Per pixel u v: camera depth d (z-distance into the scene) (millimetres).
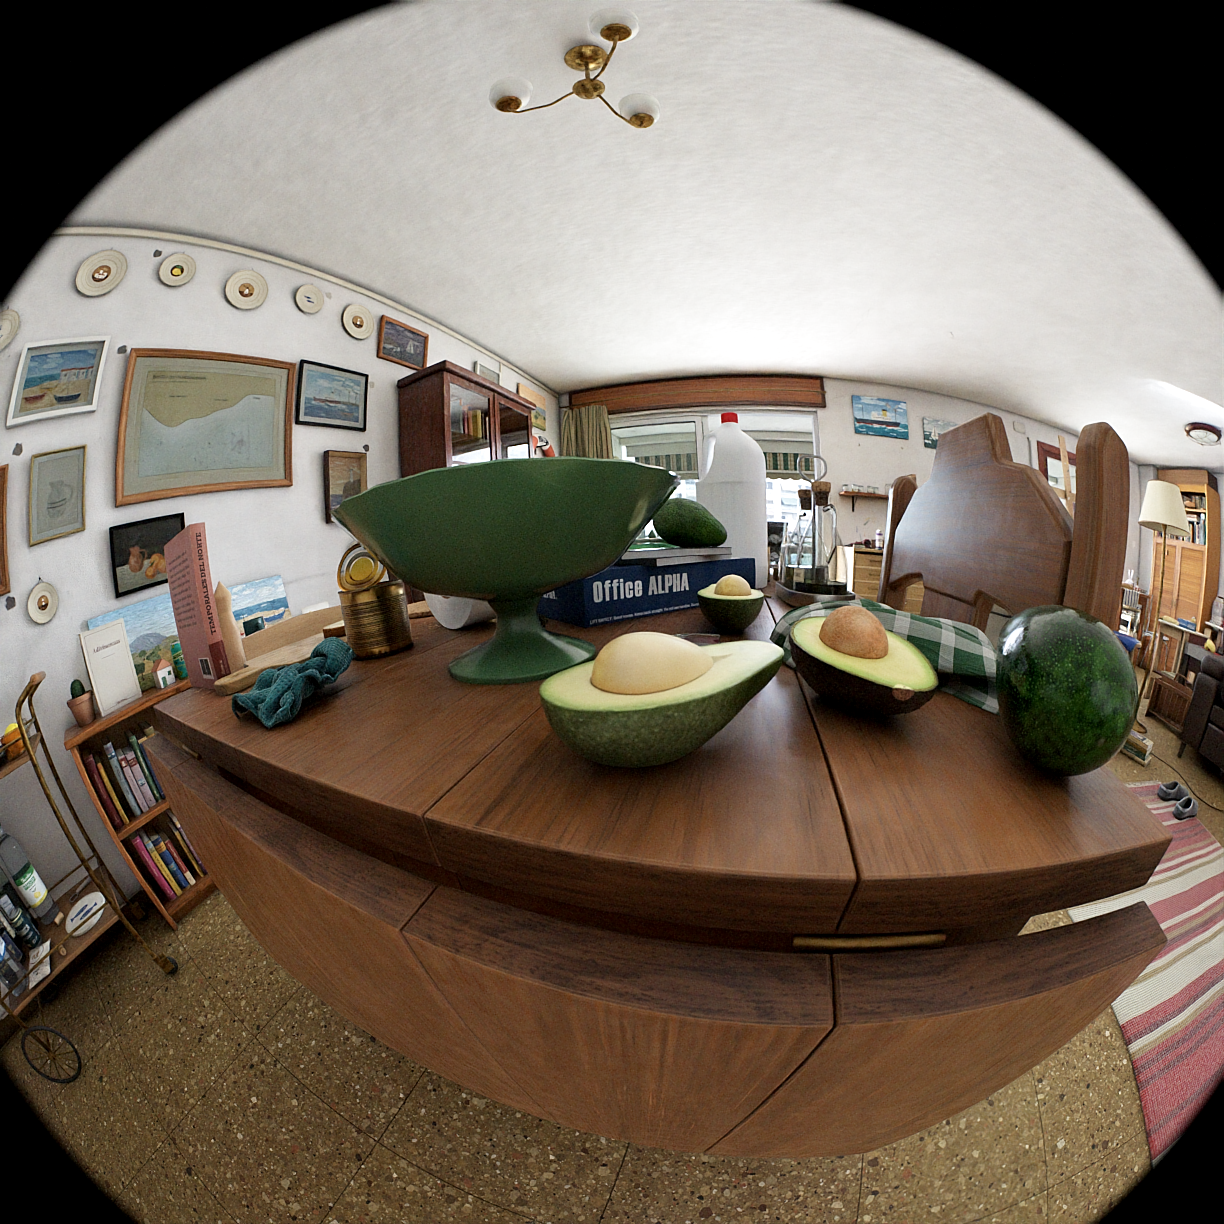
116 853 558
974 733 166
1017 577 223
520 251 1200
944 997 77
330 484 1407
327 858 157
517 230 1030
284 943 263
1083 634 93
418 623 561
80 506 390
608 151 574
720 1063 104
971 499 286
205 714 253
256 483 1051
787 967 106
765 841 122
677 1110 145
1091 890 73
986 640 230
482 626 492
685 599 513
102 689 513
